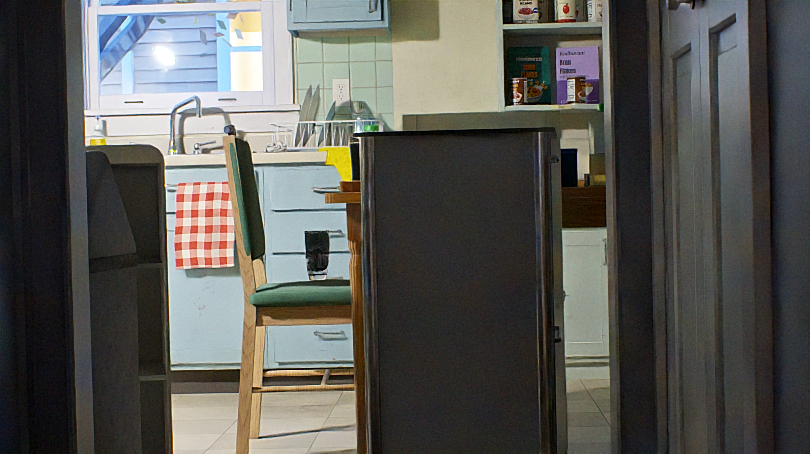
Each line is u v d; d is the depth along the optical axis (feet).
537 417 10.612
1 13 8.303
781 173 5.176
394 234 10.686
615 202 8.332
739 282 6.134
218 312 18.644
